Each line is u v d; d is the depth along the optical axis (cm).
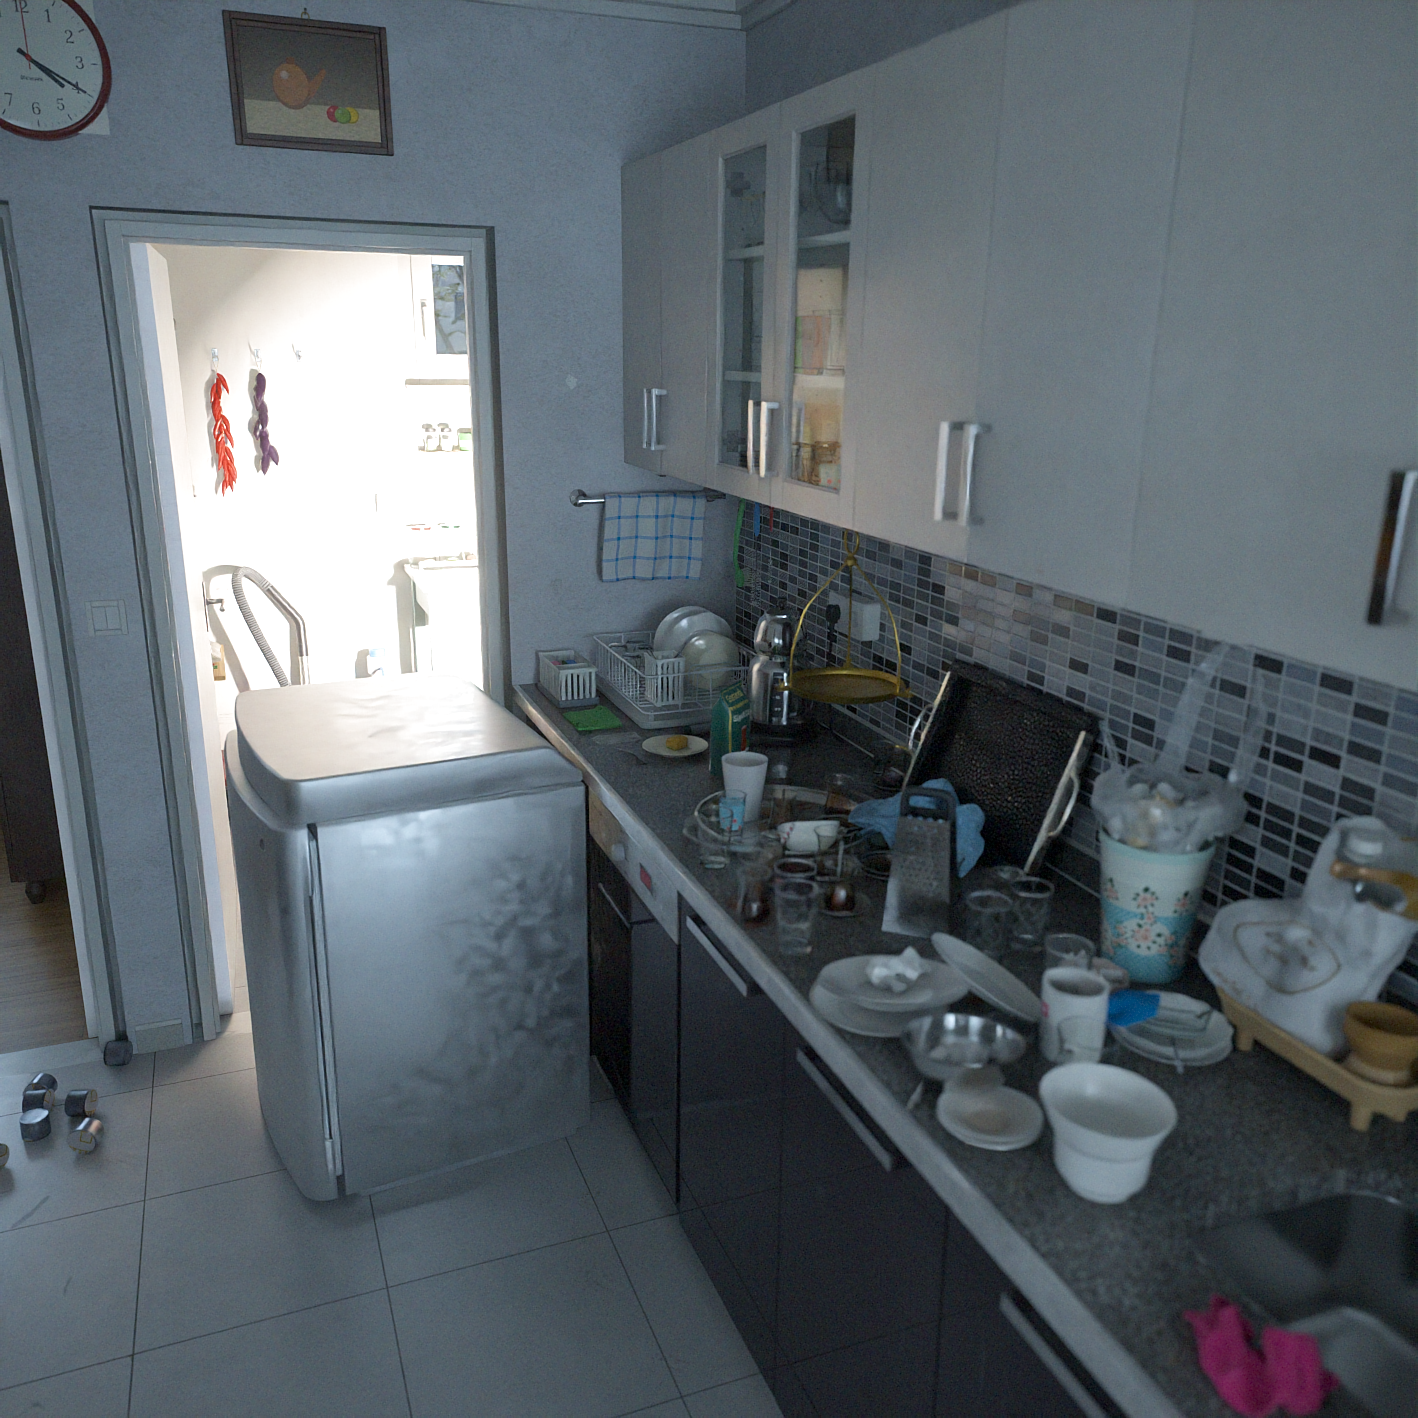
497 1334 234.6
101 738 301.4
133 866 312.1
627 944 265.4
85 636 294.0
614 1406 219.2
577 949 276.3
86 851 307.2
